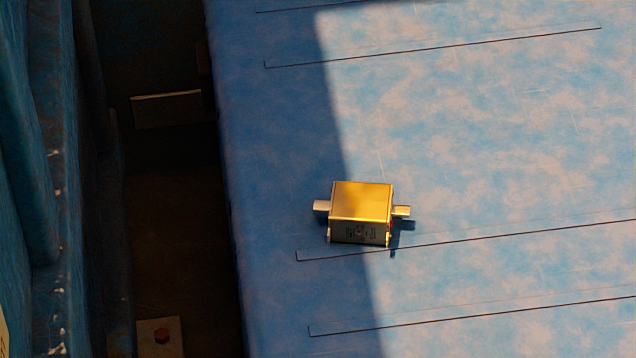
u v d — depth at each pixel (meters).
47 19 1.195
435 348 1.227
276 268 1.289
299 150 1.382
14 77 0.913
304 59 1.462
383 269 1.284
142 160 1.891
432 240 1.302
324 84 1.439
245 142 1.391
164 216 1.858
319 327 1.243
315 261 1.293
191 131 1.867
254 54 1.471
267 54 1.470
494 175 1.353
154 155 1.888
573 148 1.371
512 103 1.413
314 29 1.492
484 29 1.483
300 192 1.347
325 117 1.409
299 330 1.244
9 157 0.950
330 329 1.242
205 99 1.558
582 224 1.309
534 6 1.503
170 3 1.722
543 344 1.226
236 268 1.379
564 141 1.378
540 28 1.479
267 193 1.347
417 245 1.299
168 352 1.704
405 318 1.246
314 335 1.238
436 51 1.465
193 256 1.814
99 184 1.711
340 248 1.299
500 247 1.296
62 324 0.992
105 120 1.708
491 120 1.399
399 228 1.314
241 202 1.343
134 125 1.841
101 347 1.490
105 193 1.702
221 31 1.496
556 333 1.233
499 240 1.301
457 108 1.411
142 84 1.803
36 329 0.989
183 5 1.727
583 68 1.441
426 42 1.472
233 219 1.339
